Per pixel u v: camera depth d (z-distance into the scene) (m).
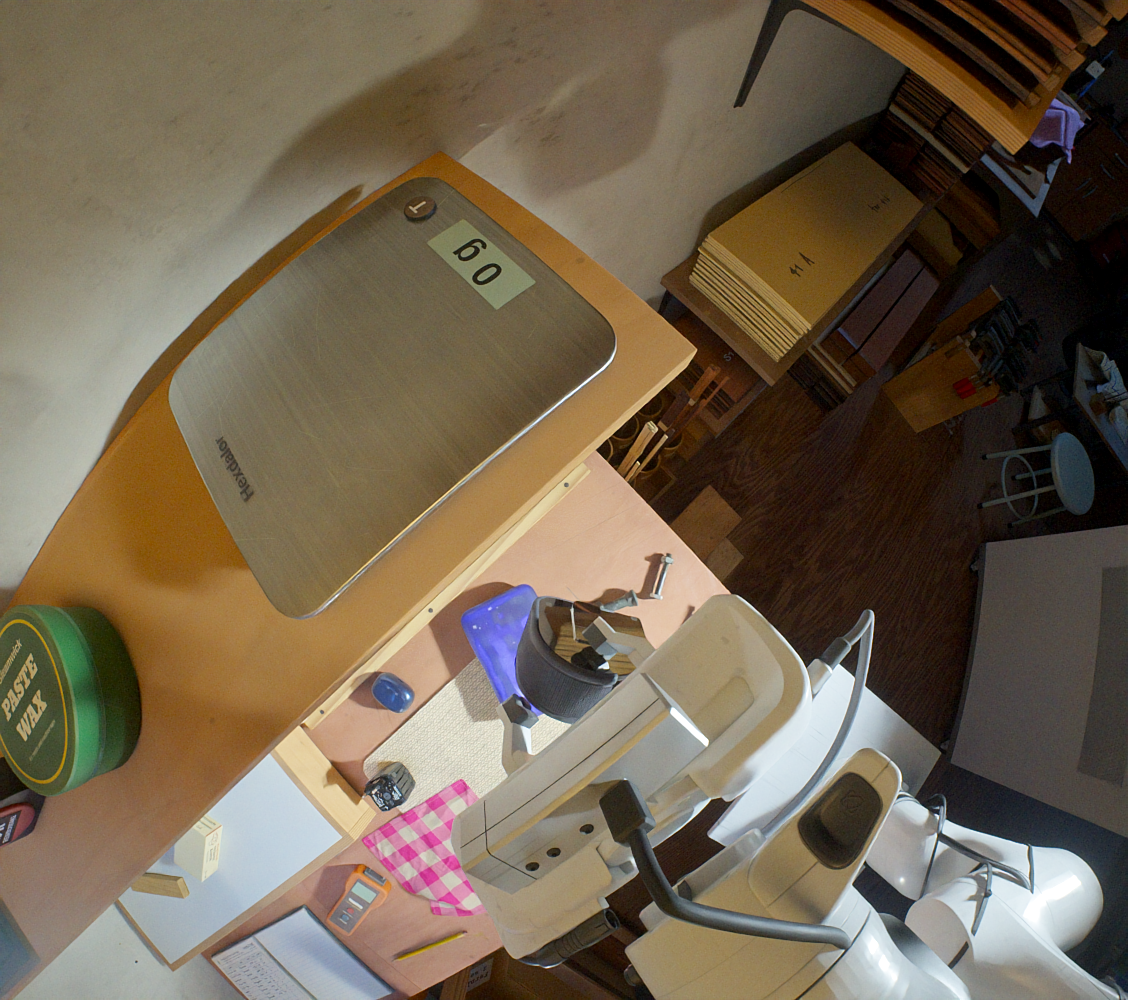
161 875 0.426
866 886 1.265
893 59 0.500
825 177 0.618
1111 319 1.331
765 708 0.154
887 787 0.106
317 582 0.166
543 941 0.144
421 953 0.500
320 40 0.123
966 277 1.775
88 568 0.182
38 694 0.125
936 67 0.184
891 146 0.690
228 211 0.163
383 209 0.198
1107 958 0.922
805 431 1.592
